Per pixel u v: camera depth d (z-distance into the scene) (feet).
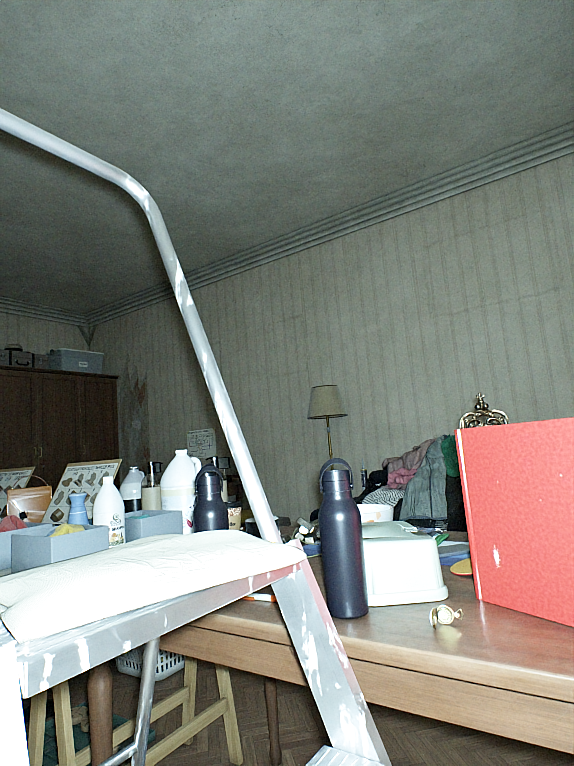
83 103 8.586
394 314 12.848
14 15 6.820
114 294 18.475
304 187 11.966
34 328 19.092
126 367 19.381
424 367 12.274
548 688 1.762
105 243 14.126
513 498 2.410
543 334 10.752
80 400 17.985
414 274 12.601
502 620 2.292
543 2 7.308
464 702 2.107
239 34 7.431
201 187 11.589
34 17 6.875
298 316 14.656
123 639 1.234
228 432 2.182
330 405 12.609
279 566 1.600
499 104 9.511
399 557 2.690
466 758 4.974
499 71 8.638
